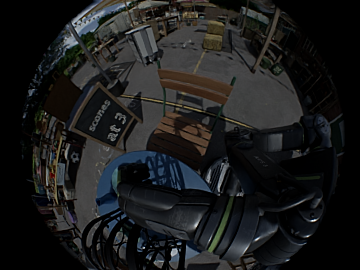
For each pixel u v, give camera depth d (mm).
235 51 1761
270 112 1181
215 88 418
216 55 1669
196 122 710
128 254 51
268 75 1458
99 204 251
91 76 2072
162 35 2415
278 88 1335
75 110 954
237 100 1269
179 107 1282
